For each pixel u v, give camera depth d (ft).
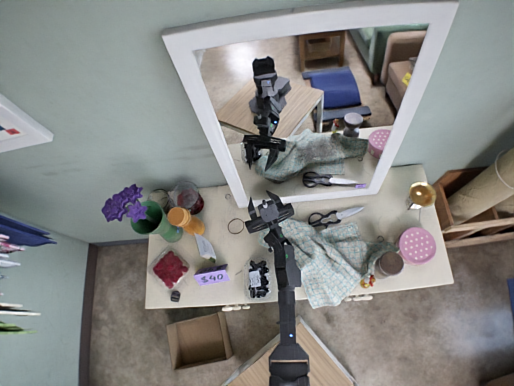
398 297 5.394
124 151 2.801
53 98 2.003
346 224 3.327
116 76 1.887
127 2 1.403
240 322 5.588
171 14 1.504
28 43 1.527
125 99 2.112
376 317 5.318
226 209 3.589
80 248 5.933
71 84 1.900
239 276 3.274
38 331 4.492
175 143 2.739
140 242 6.403
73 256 5.687
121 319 5.867
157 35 1.623
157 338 5.650
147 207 2.678
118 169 3.140
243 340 5.461
